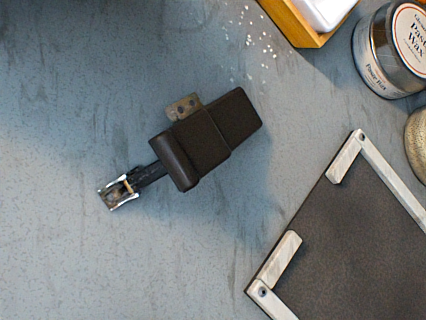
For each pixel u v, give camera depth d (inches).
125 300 11.16
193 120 10.79
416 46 16.61
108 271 11.08
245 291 12.83
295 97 15.40
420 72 16.44
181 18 13.57
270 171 14.27
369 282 15.40
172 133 10.25
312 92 15.87
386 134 17.58
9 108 10.59
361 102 17.16
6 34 10.84
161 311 11.59
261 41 15.06
